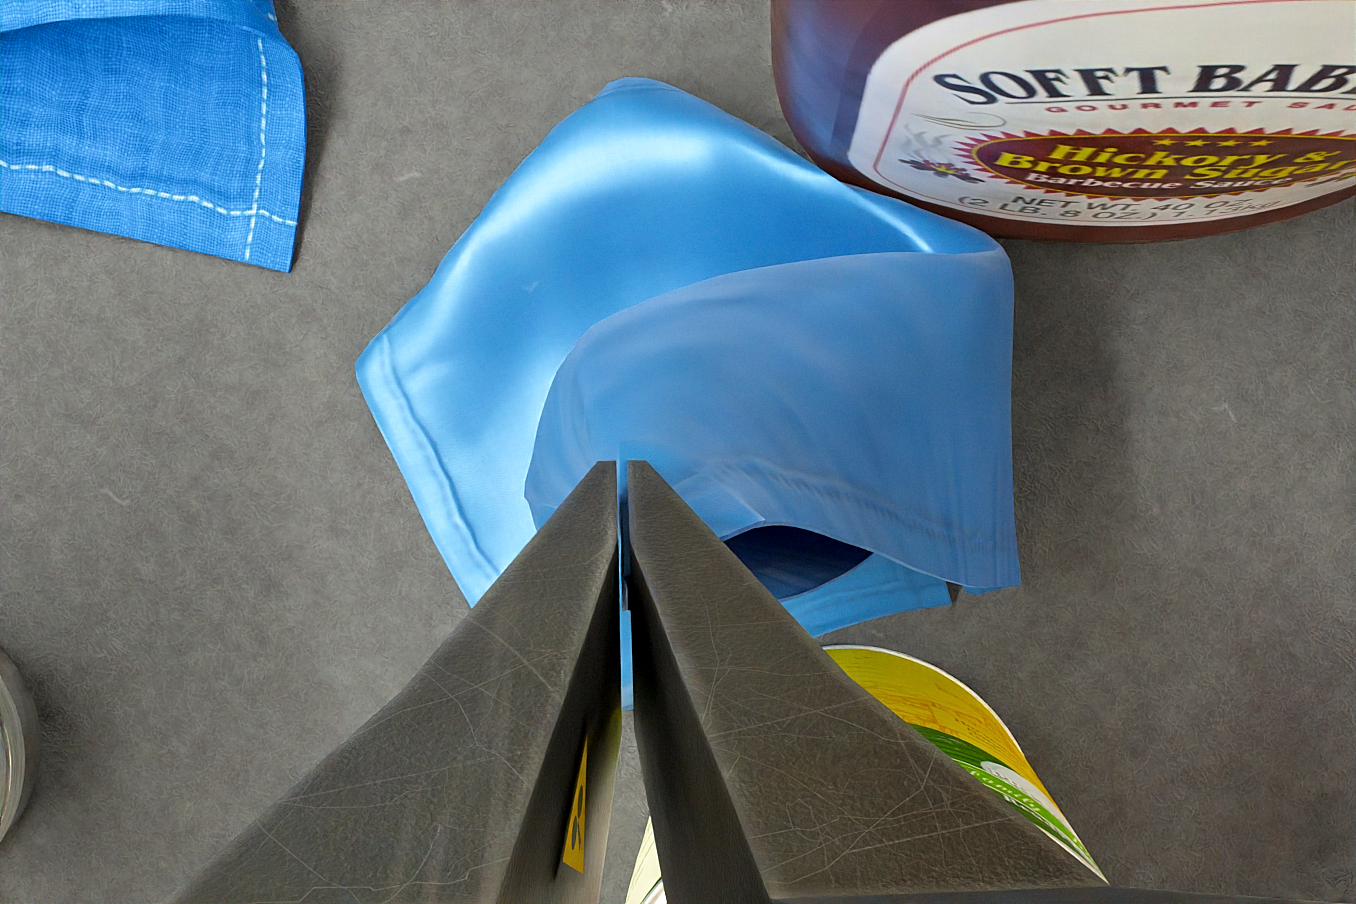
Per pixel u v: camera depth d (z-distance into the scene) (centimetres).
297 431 29.7
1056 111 18.7
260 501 29.7
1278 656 28.7
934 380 20.5
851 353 18.8
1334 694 28.8
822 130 23.8
